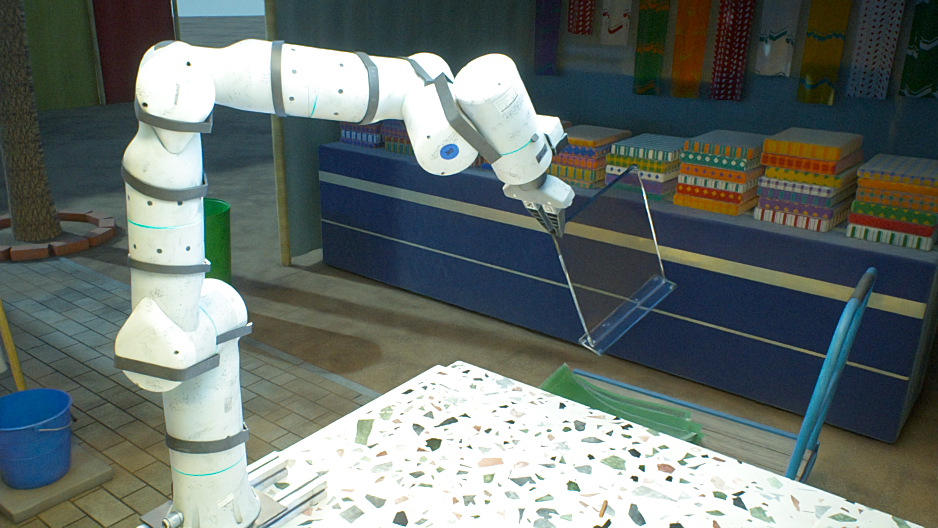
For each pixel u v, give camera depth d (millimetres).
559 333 3963
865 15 4886
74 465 2815
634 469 1645
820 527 1479
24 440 2590
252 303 4387
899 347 2988
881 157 3235
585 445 1728
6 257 4978
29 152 5161
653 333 3629
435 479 1597
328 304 4396
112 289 4542
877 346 3036
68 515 2621
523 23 6373
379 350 3854
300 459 1654
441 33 5639
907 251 2972
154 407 3295
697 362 3529
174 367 1163
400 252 4516
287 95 1153
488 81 1131
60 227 5446
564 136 1326
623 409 2861
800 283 3155
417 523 1465
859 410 3142
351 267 4812
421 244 4396
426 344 3930
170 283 1140
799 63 5255
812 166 3134
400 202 4413
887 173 2978
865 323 3042
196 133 1095
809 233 3170
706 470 1648
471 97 1130
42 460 2653
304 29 4659
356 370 3649
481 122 1162
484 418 1827
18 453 2606
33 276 4713
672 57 5796
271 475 1569
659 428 2729
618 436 1766
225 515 1348
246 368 3645
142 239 1115
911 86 4797
